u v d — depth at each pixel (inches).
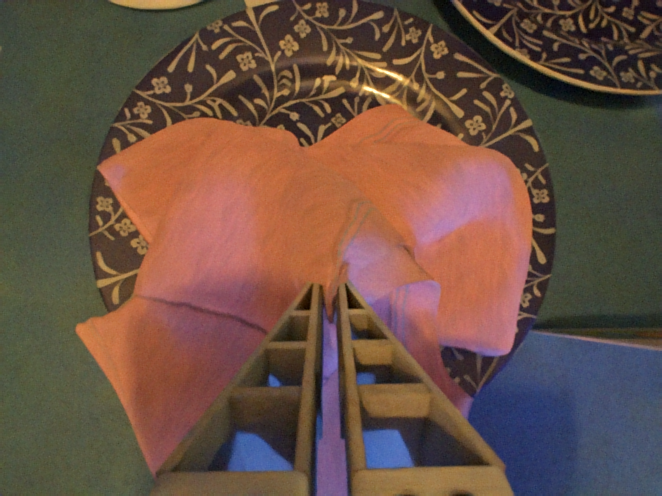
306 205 4.88
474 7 8.44
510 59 9.30
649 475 7.67
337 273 3.99
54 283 8.04
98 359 7.58
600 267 8.42
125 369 6.50
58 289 8.02
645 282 8.39
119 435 7.54
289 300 5.61
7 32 9.08
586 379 7.98
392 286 5.17
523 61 8.25
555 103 9.12
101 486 7.37
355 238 4.36
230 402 2.41
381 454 2.68
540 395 7.90
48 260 8.12
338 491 5.99
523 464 7.65
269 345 2.98
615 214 8.66
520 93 9.14
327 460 5.96
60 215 8.31
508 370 7.97
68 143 8.61
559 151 8.90
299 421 2.14
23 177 8.44
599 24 9.22
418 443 2.62
